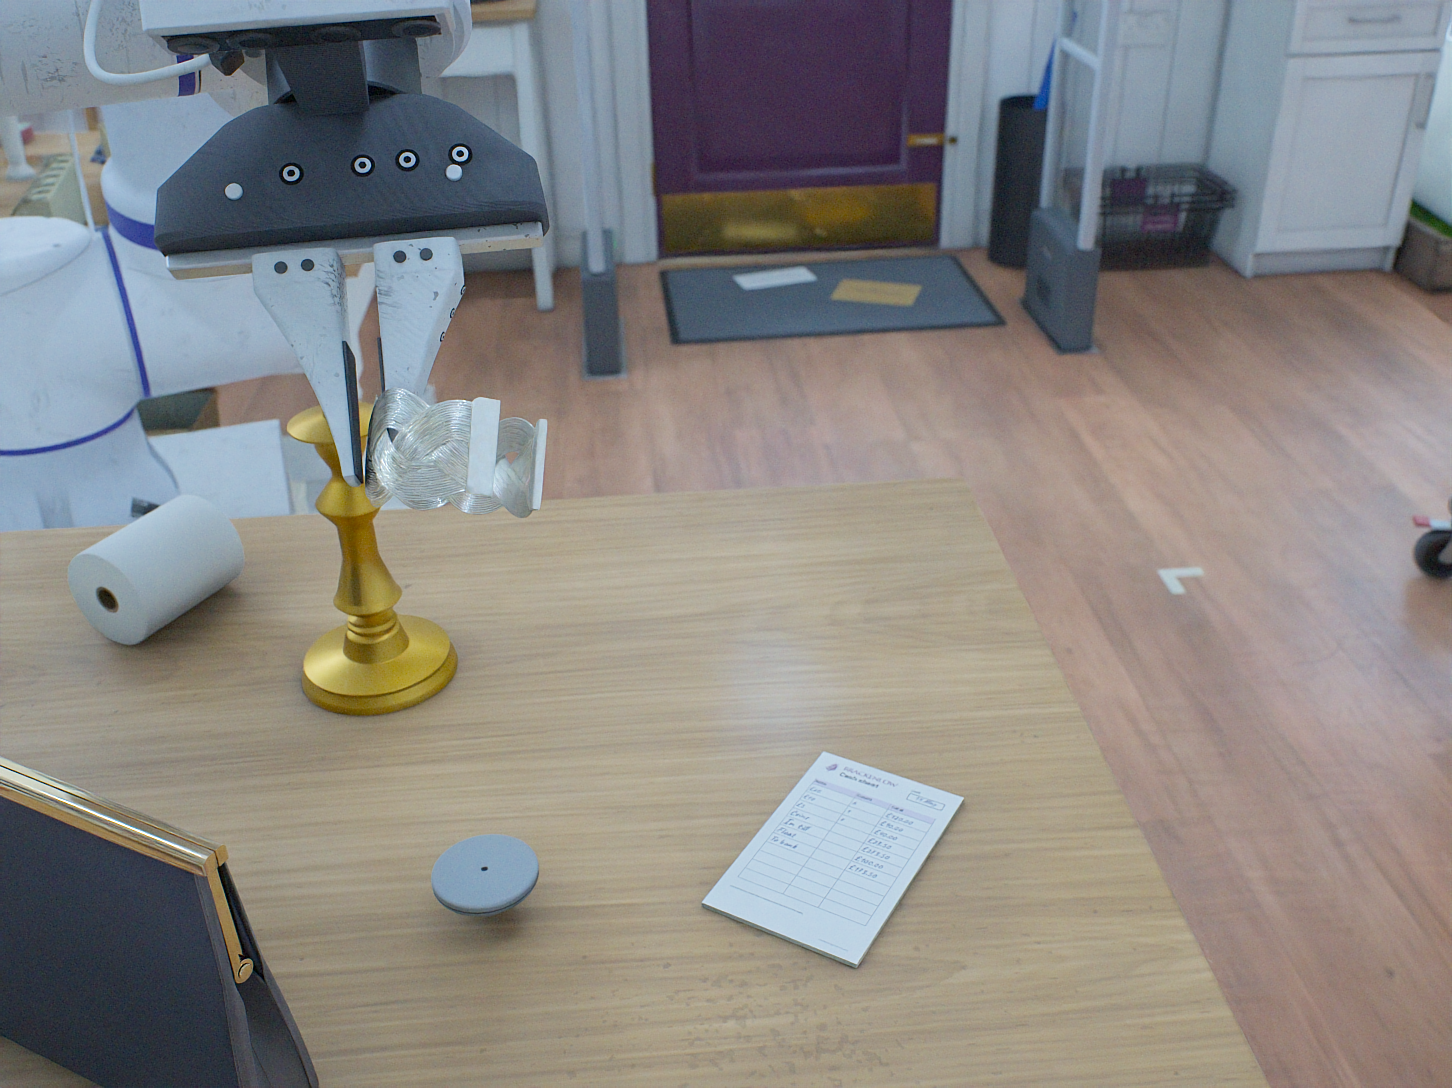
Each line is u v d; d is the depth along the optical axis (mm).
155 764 746
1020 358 3564
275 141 481
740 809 705
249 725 774
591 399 3400
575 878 665
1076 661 2409
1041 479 2991
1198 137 4228
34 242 1248
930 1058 571
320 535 957
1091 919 635
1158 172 4233
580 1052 577
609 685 799
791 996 600
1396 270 4069
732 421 3275
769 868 664
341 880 667
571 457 3130
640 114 4054
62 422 1278
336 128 484
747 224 4245
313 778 733
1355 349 3568
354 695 776
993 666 807
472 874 632
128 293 1265
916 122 4136
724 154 4140
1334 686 2331
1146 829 2040
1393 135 3850
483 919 643
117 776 738
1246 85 3960
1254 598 2569
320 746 756
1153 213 3989
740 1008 595
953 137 4144
